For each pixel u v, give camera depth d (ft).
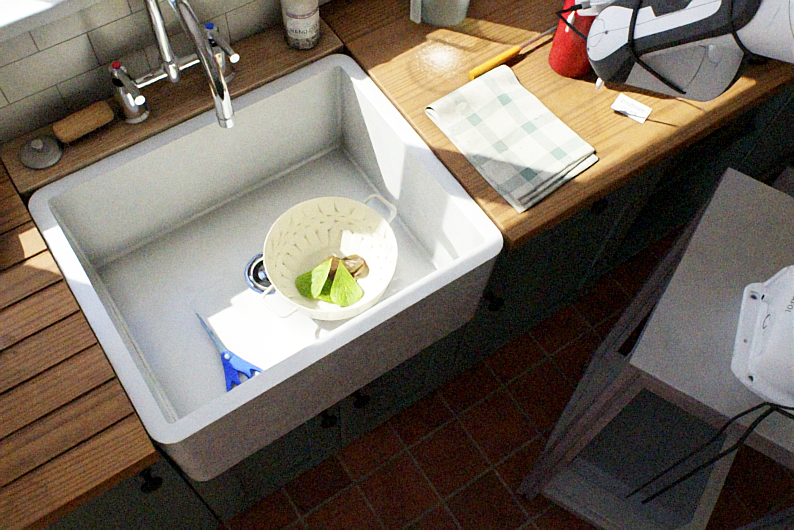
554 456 5.140
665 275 5.095
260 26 4.606
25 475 3.366
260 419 3.891
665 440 5.677
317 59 4.590
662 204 7.004
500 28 4.712
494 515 6.178
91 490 3.351
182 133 4.300
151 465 3.889
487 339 5.966
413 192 4.558
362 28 4.677
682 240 4.702
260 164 4.899
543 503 6.234
